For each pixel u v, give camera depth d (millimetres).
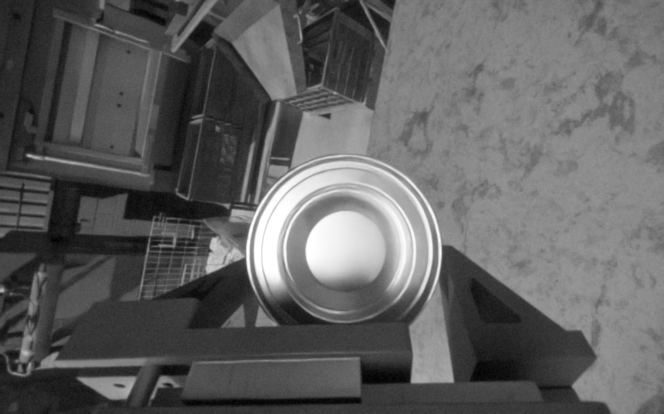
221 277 115
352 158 123
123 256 3132
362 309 126
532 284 394
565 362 89
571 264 366
